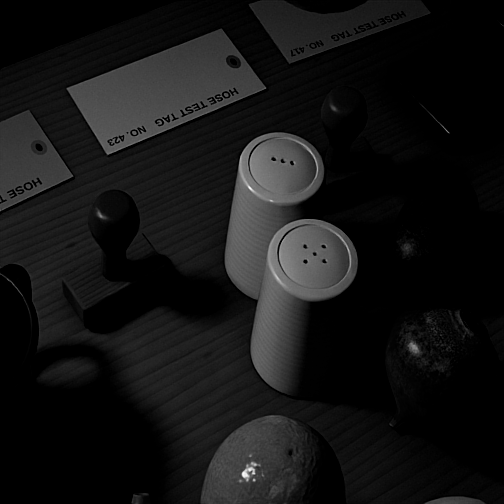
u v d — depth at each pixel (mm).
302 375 686
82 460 663
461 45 882
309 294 649
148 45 872
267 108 843
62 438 670
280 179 694
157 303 732
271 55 877
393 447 685
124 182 790
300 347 671
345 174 785
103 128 816
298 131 832
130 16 1006
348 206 794
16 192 774
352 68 876
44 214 767
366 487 668
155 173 797
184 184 793
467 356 648
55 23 923
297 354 675
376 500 663
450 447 688
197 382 700
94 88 838
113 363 703
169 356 710
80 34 988
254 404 694
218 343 718
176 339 717
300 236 670
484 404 651
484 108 844
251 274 727
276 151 707
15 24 859
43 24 921
